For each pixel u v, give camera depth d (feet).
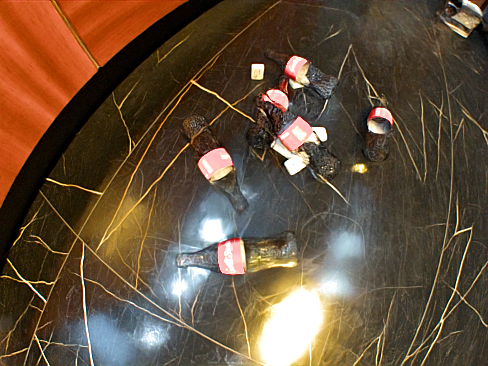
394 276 0.907
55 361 0.644
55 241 0.933
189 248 0.968
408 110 1.322
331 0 1.958
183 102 1.287
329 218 1.030
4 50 0.425
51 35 0.595
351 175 1.118
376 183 1.102
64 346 0.698
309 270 0.936
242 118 1.241
